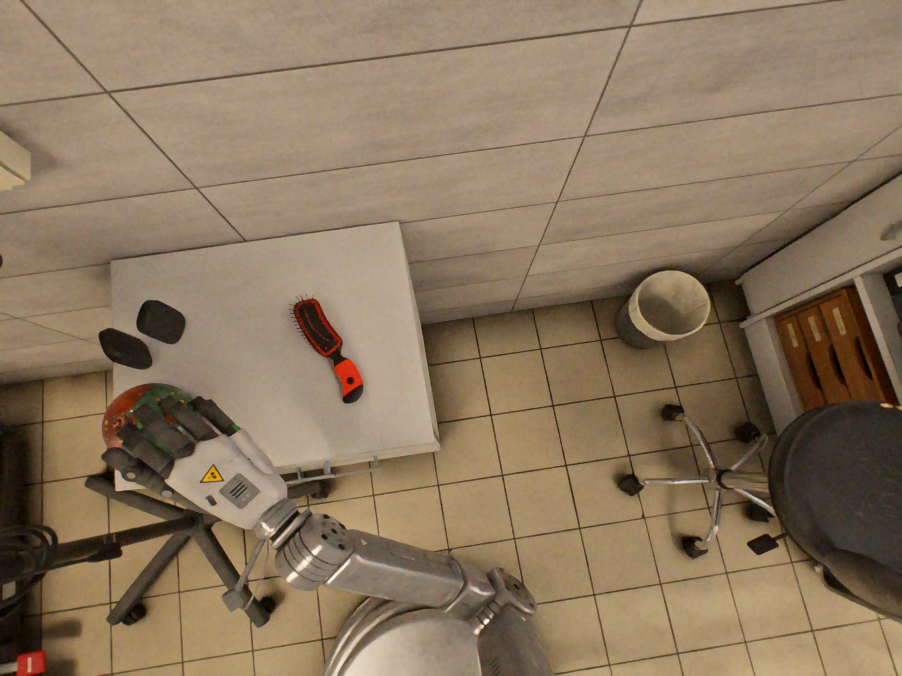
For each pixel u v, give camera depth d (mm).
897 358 1147
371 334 890
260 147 685
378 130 687
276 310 900
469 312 1619
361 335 890
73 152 640
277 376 874
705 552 1477
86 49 501
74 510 1547
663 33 594
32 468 1575
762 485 1209
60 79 531
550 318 1684
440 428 1603
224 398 865
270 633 1471
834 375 1353
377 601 1370
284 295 907
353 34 531
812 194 1115
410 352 883
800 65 686
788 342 1506
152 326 799
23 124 583
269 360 880
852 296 1268
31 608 1486
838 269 1258
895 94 787
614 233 1162
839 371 1393
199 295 907
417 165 781
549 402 1621
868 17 618
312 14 501
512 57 595
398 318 897
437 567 817
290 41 528
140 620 1479
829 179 1052
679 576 1505
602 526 1537
